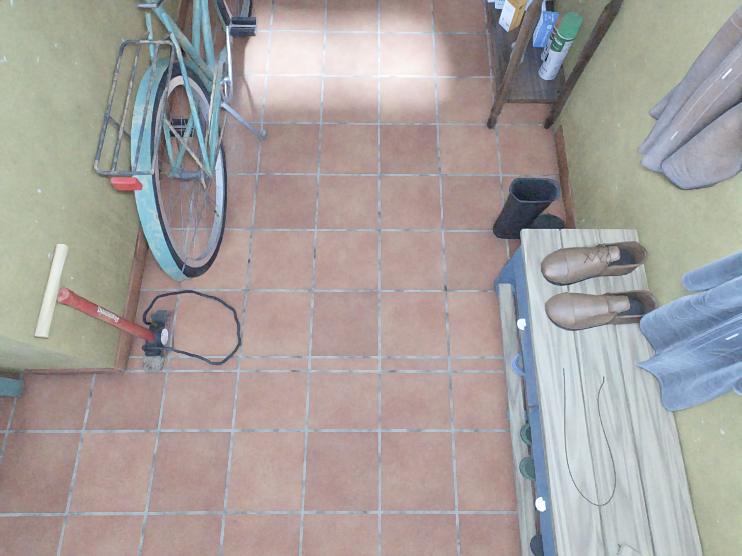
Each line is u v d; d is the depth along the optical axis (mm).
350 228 1932
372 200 1975
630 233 1431
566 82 1849
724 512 1092
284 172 2014
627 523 1173
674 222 1270
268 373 1737
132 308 1775
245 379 1729
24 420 1675
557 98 1917
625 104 1516
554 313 1300
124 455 1640
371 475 1627
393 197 1981
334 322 1802
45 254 1320
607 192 1627
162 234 1311
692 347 957
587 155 1777
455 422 1688
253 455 1644
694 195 1192
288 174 2012
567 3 1979
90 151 1526
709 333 903
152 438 1659
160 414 1687
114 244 1669
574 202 1890
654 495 1194
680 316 1016
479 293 1847
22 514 1579
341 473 1628
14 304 1207
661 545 1158
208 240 1907
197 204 1960
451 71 2200
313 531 1570
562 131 2010
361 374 1739
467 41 2258
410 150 2057
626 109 1509
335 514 1587
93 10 1544
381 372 1743
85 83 1499
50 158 1338
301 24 2281
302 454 1647
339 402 1706
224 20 1929
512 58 1722
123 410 1689
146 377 1727
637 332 1331
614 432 1242
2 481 1610
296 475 1625
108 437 1659
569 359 1304
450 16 2308
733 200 1065
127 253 1757
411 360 1758
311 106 2127
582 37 1834
